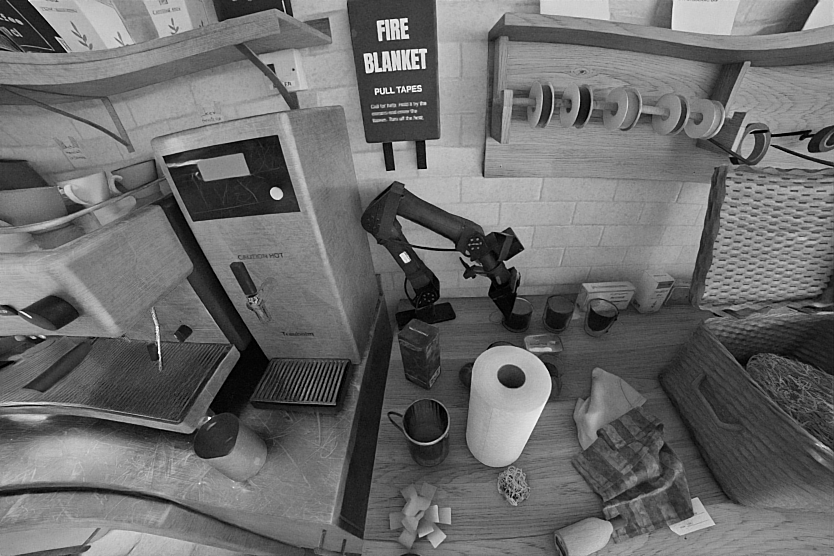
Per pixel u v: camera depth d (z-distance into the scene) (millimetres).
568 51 496
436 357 616
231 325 577
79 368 517
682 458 449
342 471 461
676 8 410
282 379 592
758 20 439
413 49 490
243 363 669
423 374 603
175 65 420
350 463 508
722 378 422
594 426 505
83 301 284
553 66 515
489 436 418
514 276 726
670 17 447
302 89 538
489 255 686
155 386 522
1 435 486
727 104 480
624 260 830
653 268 847
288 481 440
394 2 439
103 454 448
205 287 507
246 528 602
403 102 550
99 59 316
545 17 367
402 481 475
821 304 477
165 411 473
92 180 423
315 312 552
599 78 522
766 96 501
